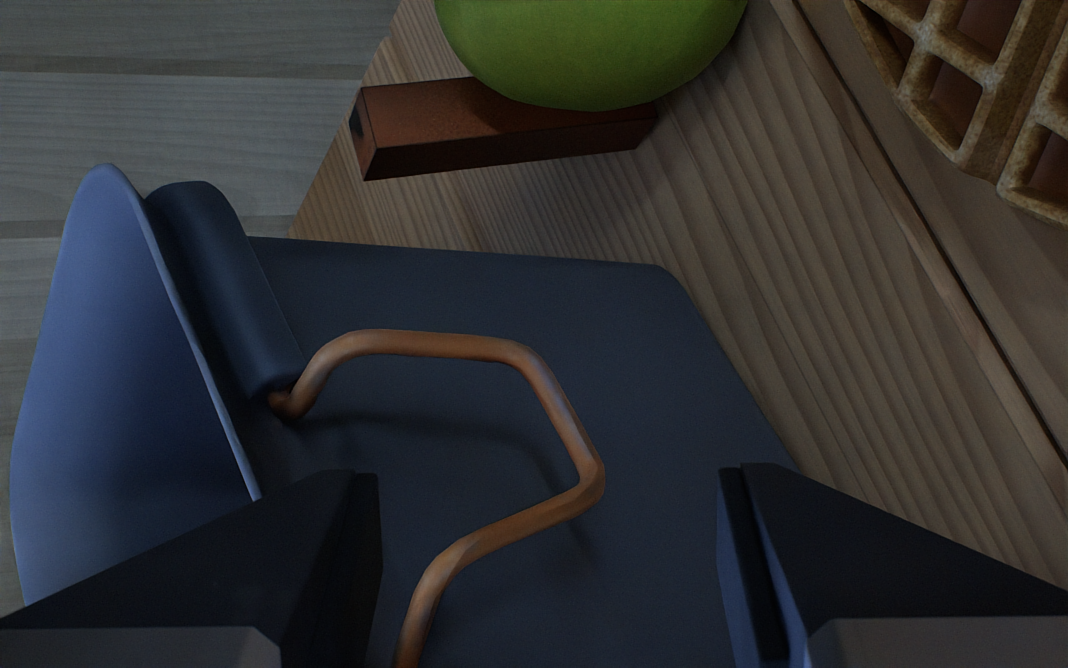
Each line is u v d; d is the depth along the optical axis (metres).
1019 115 0.297
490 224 0.473
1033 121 0.286
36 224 0.627
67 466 0.391
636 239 0.414
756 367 0.378
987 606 0.110
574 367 0.356
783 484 0.139
